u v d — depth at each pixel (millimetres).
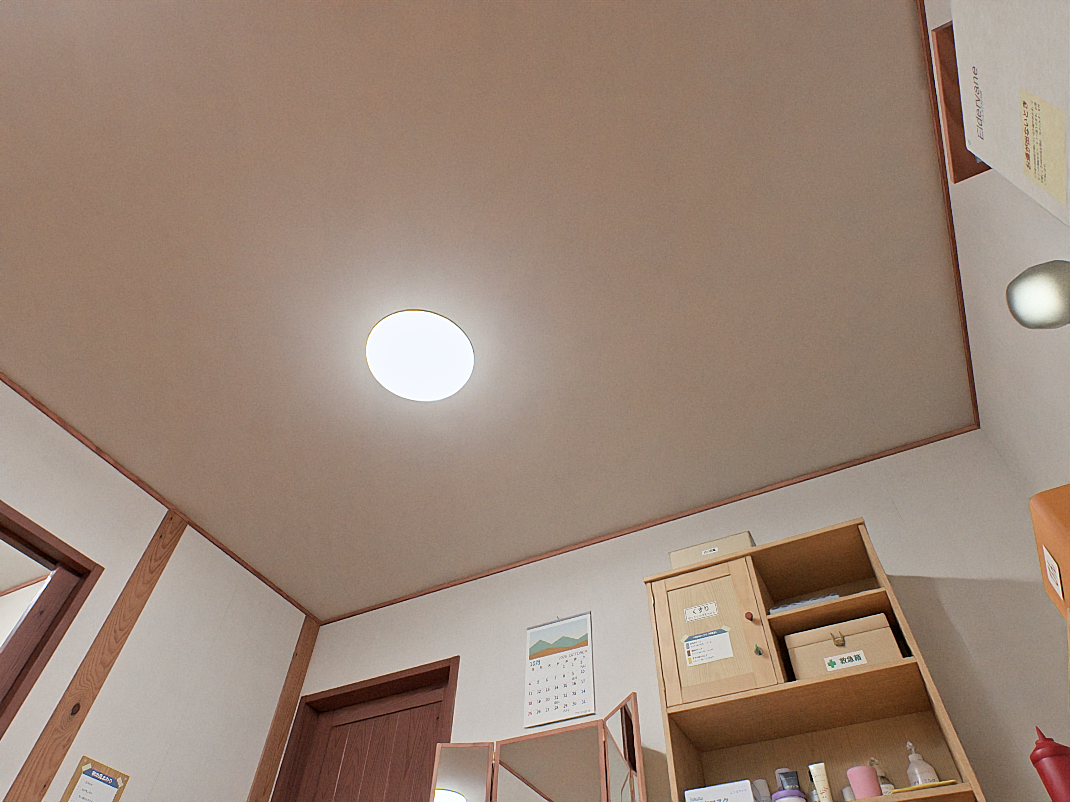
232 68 1833
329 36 1778
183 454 2798
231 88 1866
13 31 1783
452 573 3300
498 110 1892
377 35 1775
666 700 2086
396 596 3435
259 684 3107
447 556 3213
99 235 2161
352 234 2144
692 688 2066
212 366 2497
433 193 2052
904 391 2517
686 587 2329
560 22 1748
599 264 2197
